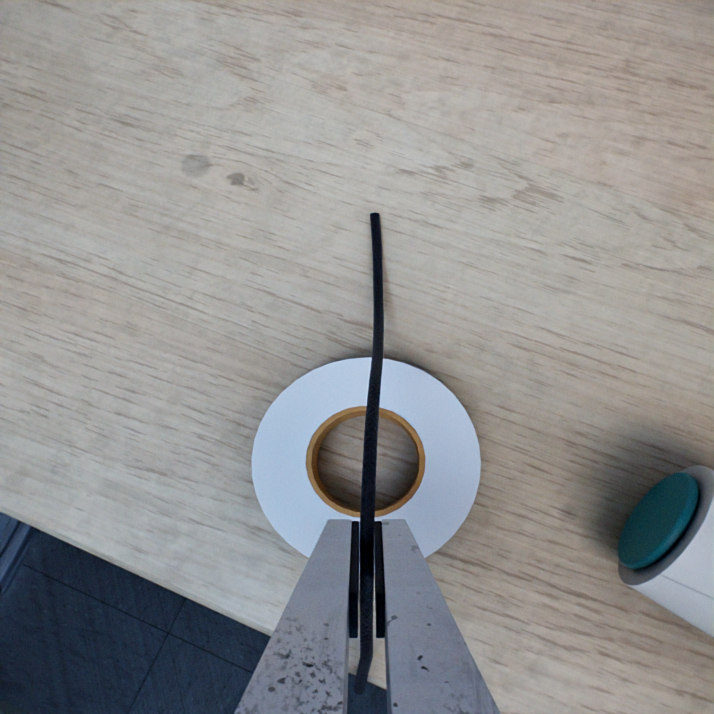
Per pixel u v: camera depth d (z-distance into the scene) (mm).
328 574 142
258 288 248
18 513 231
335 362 222
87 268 253
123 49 278
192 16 280
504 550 220
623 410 229
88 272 253
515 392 232
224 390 238
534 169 254
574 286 241
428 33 271
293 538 209
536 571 217
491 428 230
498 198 251
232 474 231
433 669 112
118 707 1041
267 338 242
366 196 255
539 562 218
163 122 268
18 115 272
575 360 234
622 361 233
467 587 217
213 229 255
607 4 270
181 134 266
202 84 271
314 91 268
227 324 245
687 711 205
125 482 232
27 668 1063
